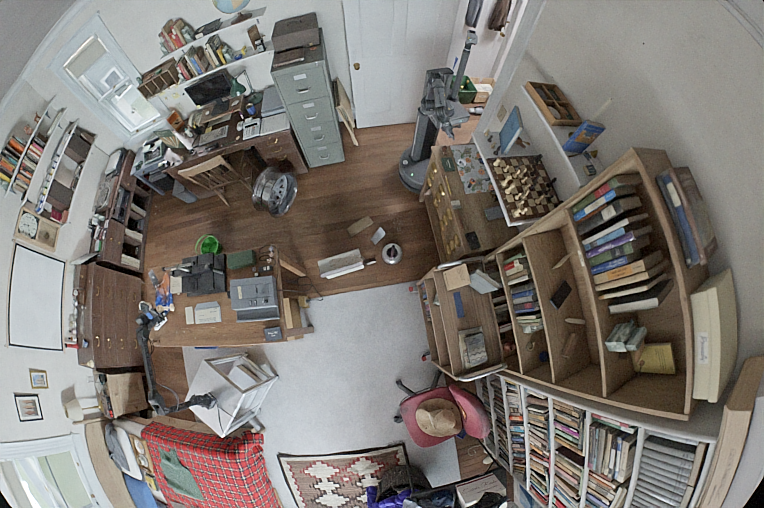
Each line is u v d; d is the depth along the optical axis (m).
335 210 2.551
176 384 1.945
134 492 0.840
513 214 1.078
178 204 2.631
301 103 1.828
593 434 0.549
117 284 1.817
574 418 0.698
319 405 1.957
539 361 1.201
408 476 1.496
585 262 0.712
